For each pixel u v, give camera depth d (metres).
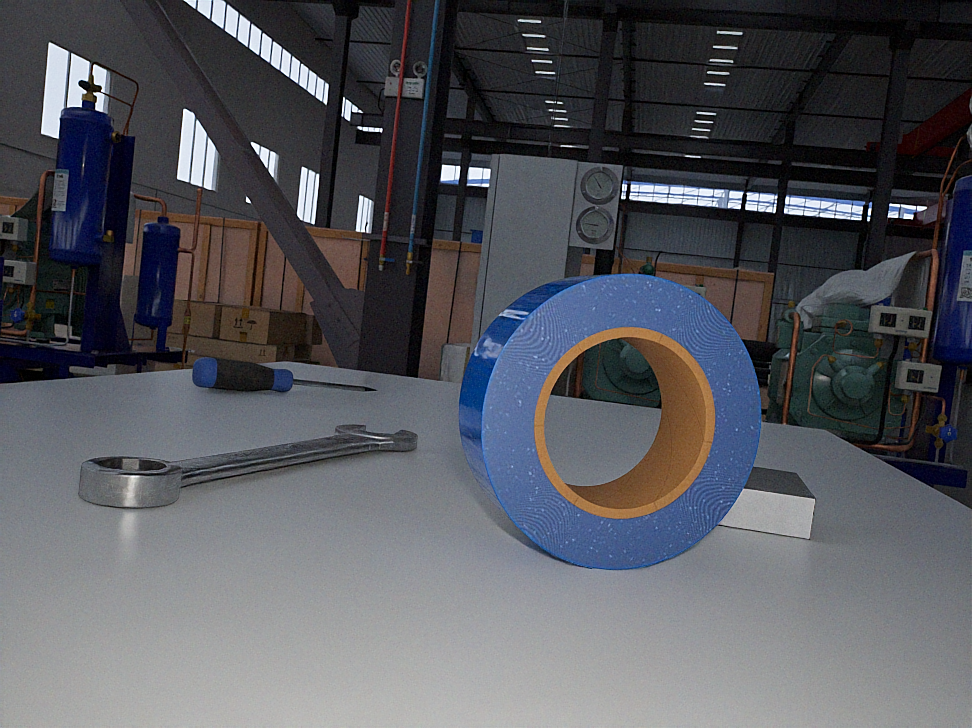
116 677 0.236
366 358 6.030
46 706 0.217
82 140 2.470
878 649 0.329
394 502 0.483
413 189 5.939
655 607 0.350
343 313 6.045
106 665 0.243
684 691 0.270
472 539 0.423
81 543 0.348
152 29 6.205
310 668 0.256
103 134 2.505
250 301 7.533
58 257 2.484
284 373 0.934
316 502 0.462
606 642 0.304
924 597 0.410
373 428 0.756
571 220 2.169
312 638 0.278
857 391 2.052
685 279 6.947
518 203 2.170
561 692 0.259
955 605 0.403
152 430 0.623
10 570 0.309
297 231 6.470
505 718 0.238
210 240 7.585
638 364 2.127
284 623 0.288
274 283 7.503
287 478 0.513
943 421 2.015
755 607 0.365
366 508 0.461
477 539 0.424
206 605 0.297
